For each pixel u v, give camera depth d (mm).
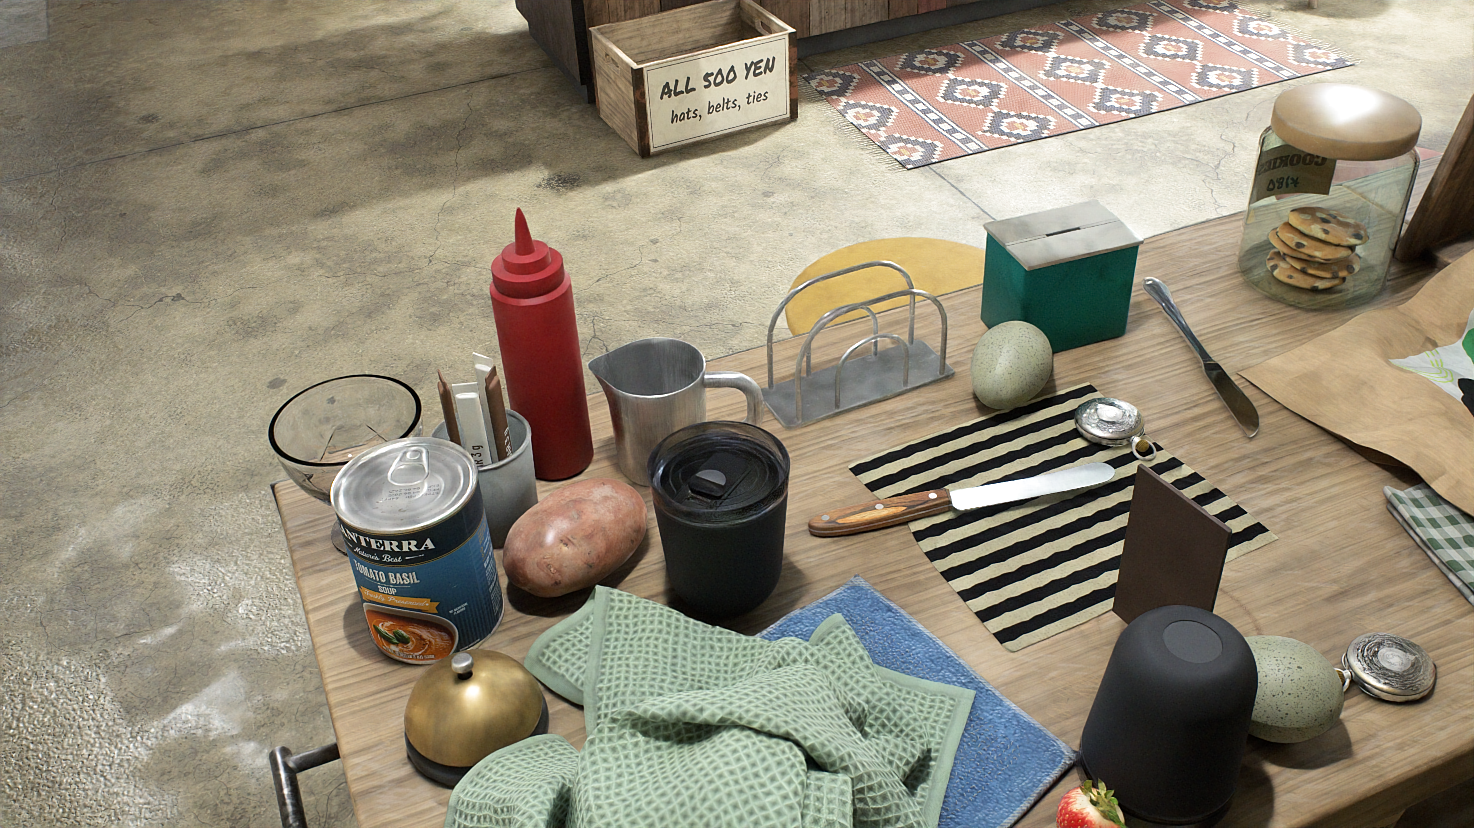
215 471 2503
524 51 4009
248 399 2678
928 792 757
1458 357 1066
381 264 3068
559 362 939
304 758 974
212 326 2895
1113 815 709
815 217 3149
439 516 805
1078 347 1102
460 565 828
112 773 1958
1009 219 1091
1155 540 807
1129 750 716
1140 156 3319
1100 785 720
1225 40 3842
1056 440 1008
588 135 3543
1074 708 809
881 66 3796
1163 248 1218
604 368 976
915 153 3369
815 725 649
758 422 973
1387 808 774
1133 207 3123
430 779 789
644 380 1006
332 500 816
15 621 2214
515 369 941
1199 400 1040
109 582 2278
